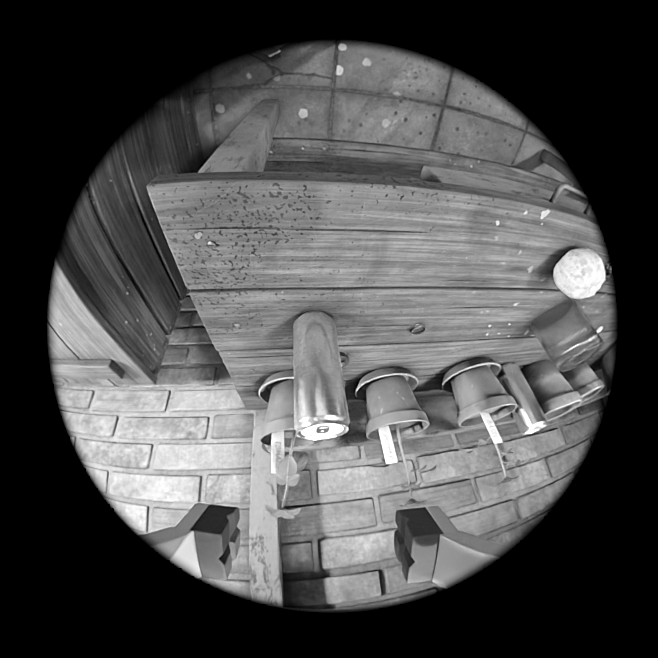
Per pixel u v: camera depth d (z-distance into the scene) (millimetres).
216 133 766
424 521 69
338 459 574
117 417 574
